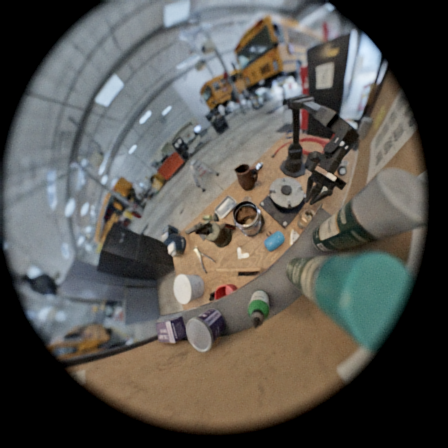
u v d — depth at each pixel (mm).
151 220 4006
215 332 99
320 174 126
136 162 8820
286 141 623
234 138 3438
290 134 632
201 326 104
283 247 321
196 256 567
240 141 2960
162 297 1297
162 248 1441
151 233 3221
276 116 2665
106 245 594
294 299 96
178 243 642
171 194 3967
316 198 164
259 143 2239
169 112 7499
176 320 162
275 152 619
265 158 677
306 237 149
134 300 894
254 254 386
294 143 345
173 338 106
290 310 81
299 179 414
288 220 356
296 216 346
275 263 158
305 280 57
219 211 668
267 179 566
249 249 414
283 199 343
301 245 149
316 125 721
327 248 87
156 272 1273
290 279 108
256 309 87
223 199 673
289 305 95
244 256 405
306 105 130
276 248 339
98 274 630
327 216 129
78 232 3851
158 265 1148
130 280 1128
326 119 77
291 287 115
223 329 119
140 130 7088
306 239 147
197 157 4752
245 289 171
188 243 673
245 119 4501
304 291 53
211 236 427
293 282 93
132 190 7280
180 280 384
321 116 87
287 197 334
